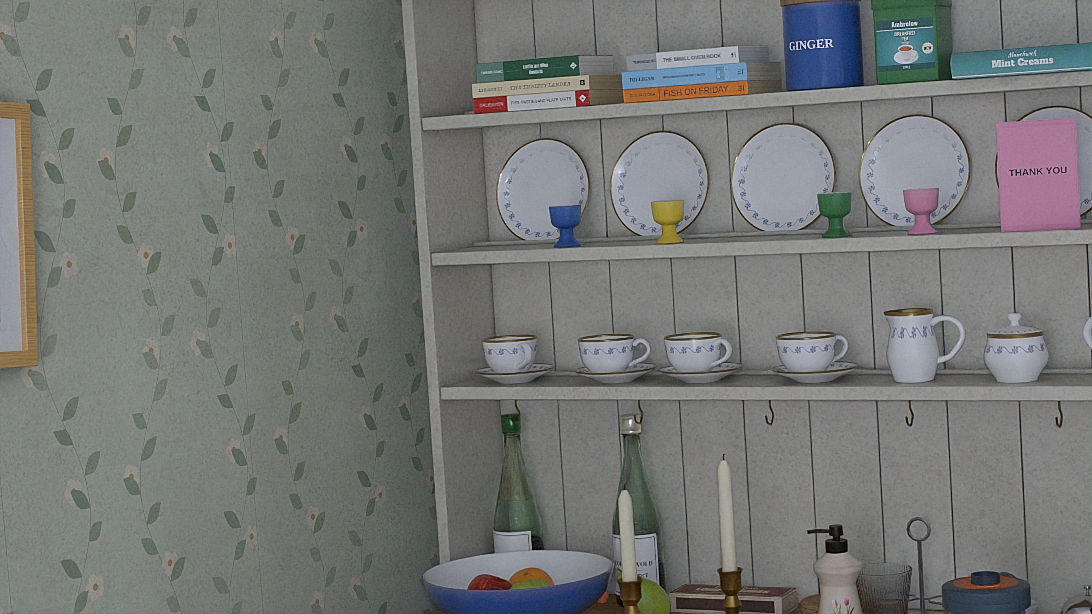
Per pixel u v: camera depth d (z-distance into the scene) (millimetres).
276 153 3209
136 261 2920
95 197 2848
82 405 2818
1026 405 3104
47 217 2766
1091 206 2993
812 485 3275
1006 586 2761
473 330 3453
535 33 3423
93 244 2843
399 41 3517
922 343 3017
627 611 3041
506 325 3501
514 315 3492
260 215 3171
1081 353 3059
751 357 3301
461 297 3422
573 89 3199
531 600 3084
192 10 3038
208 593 3045
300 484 3247
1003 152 2907
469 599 3099
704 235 3261
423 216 3337
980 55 2886
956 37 3099
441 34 3384
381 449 3446
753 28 3246
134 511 2906
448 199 3393
